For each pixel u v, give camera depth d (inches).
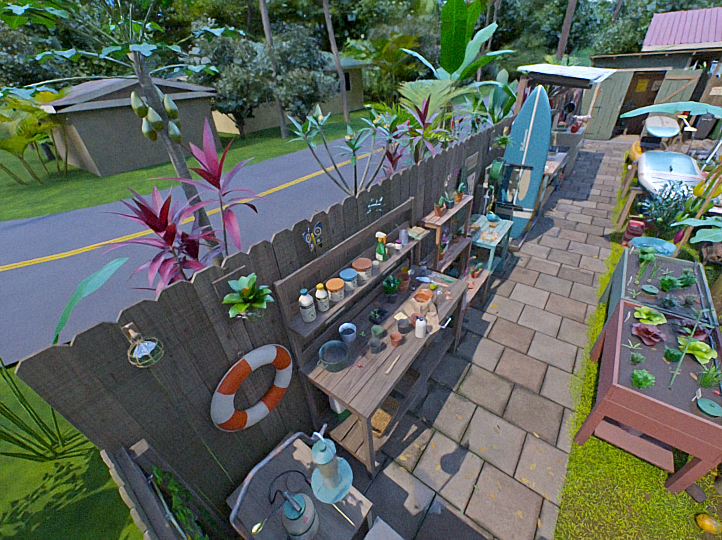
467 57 286.14
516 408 99.40
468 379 109.62
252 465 76.62
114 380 44.31
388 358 77.16
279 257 62.80
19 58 433.83
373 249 88.83
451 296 96.17
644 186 174.47
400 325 84.21
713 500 75.60
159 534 38.26
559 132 271.56
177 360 51.48
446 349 109.97
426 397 104.82
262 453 78.33
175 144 94.28
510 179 167.84
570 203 234.35
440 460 87.70
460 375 111.27
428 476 84.45
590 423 82.41
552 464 84.93
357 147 131.31
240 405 66.68
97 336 40.90
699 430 65.78
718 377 73.63
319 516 63.98
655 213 139.69
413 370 99.94
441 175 115.40
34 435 88.08
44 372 37.42
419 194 105.53
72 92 379.77
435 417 98.54
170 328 48.82
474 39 289.41
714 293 125.85
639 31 871.38
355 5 1031.23
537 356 116.20
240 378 59.61
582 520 74.19
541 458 86.41
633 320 92.05
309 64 502.98
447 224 136.99
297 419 86.75
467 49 289.00
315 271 70.32
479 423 96.03
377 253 86.23
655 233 187.55
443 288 99.84
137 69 81.79
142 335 45.65
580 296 143.47
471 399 103.03
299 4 1018.03
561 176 270.23
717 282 124.57
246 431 70.83
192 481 62.23
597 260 167.59
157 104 87.33
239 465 72.59
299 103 521.93
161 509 41.37
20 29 477.75
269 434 78.27
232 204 88.01
